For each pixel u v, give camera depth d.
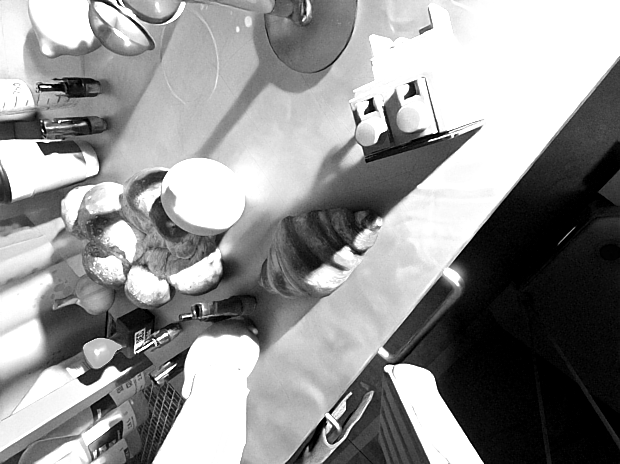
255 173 0.296
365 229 0.226
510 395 1.177
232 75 0.279
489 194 0.201
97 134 0.418
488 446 1.282
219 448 0.073
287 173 0.277
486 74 0.184
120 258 0.358
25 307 0.727
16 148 0.368
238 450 0.094
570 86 0.167
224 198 0.263
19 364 0.812
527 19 0.168
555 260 0.786
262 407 0.398
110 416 0.900
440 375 1.305
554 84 0.170
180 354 0.419
